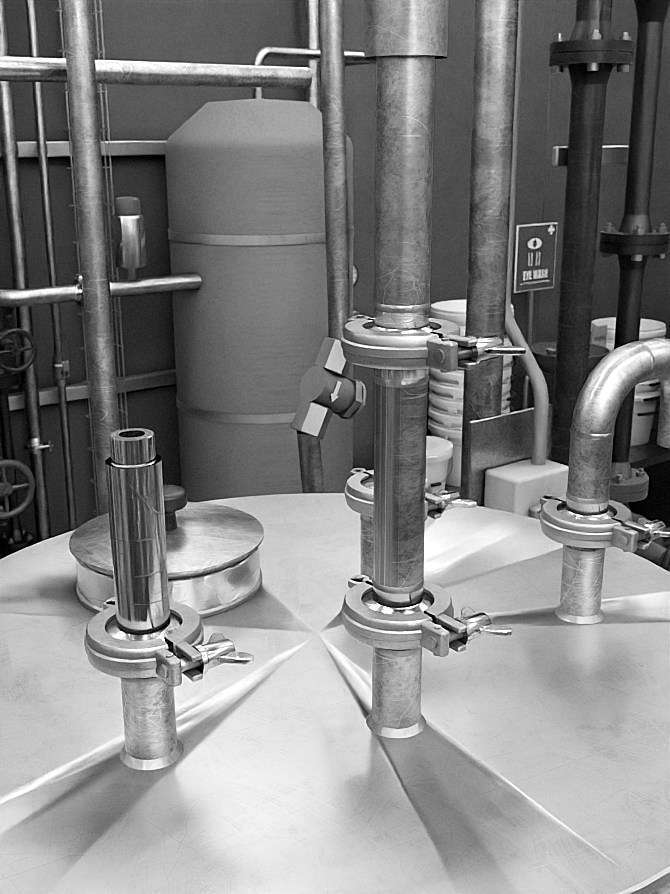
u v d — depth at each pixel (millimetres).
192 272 2782
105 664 540
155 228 3079
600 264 4386
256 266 2712
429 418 3769
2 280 2839
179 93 3028
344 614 587
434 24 491
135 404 3172
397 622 564
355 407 1351
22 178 2809
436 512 734
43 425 3007
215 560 747
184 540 772
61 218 2900
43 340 2948
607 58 1523
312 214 2720
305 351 2810
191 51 3021
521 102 3899
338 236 1286
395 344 520
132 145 2935
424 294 534
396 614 573
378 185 522
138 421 3191
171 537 777
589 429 701
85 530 804
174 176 2763
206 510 840
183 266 2807
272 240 2694
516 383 4237
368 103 3478
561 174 4119
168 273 3139
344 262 1299
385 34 491
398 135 507
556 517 717
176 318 2904
